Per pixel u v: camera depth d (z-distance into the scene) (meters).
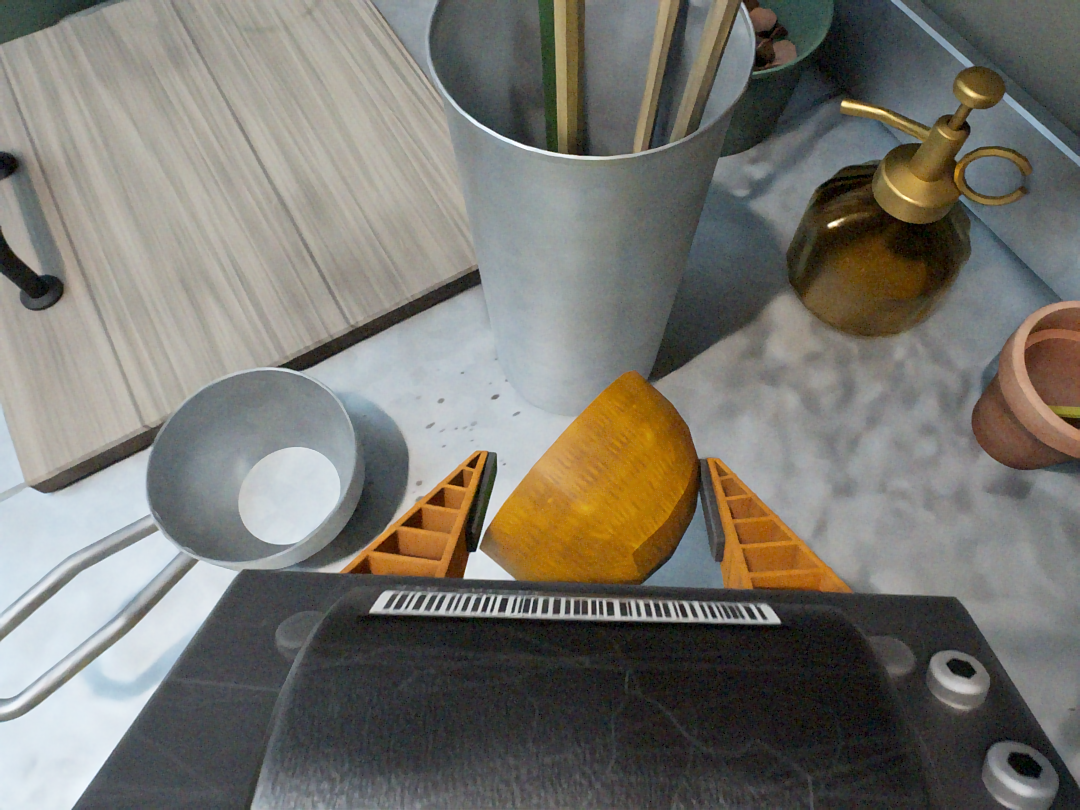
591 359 0.319
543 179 0.214
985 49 0.419
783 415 0.383
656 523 0.152
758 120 0.431
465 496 0.155
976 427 0.375
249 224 0.409
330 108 0.446
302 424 0.362
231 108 0.445
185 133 0.436
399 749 0.053
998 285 0.419
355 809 0.050
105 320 0.382
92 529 0.353
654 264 0.264
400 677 0.057
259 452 0.364
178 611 0.338
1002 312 0.411
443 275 0.396
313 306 0.387
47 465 0.349
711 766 0.052
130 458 0.368
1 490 0.361
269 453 0.367
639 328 0.307
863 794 0.050
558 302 0.276
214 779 0.069
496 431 0.377
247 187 0.420
